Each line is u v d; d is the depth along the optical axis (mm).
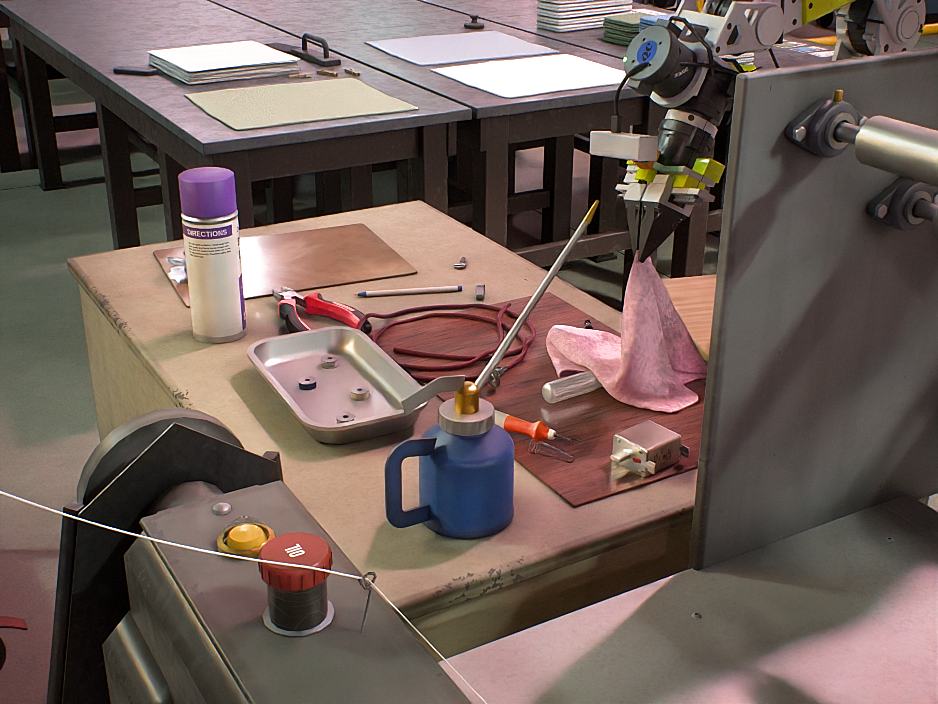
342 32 4225
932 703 880
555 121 3431
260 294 1583
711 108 1290
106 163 3976
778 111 880
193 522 604
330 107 3185
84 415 3204
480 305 1544
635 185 1339
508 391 1329
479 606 1040
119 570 693
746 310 940
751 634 950
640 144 1235
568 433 1242
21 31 4629
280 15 4541
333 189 4408
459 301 1575
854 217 964
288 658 509
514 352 1415
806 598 993
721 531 1024
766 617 969
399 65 3712
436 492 1058
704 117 1302
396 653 513
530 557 1043
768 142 886
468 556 1044
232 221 1403
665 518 1108
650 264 1326
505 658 921
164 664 584
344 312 1495
